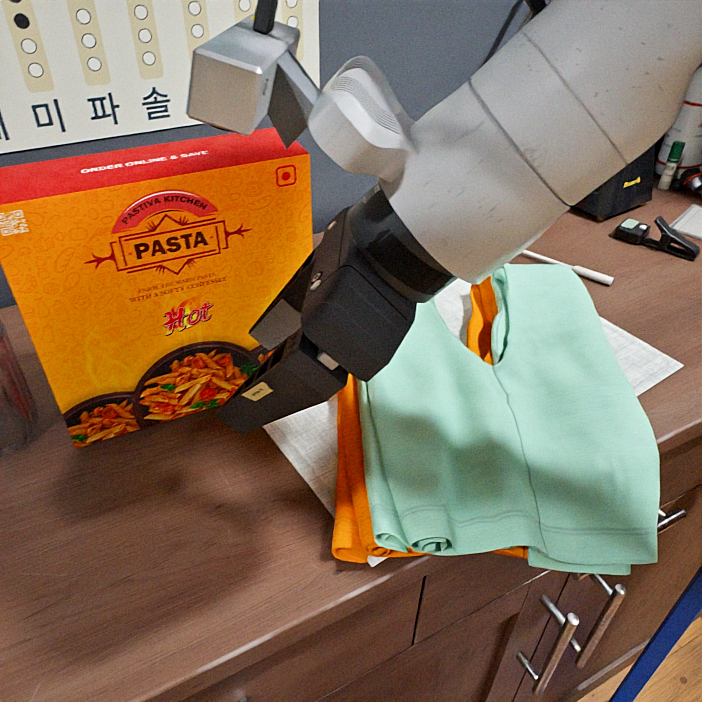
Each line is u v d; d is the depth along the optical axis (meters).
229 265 0.459
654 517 0.468
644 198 0.856
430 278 0.274
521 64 0.228
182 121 0.643
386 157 0.244
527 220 0.248
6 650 0.370
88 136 0.608
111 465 0.484
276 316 0.370
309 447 0.501
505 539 0.414
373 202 0.273
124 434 0.510
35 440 0.503
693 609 0.804
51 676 0.359
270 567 0.416
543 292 0.611
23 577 0.407
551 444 0.488
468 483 0.453
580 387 0.519
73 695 0.351
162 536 0.434
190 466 0.484
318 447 0.501
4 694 0.351
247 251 0.458
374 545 0.407
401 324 0.276
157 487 0.467
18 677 0.358
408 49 0.724
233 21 0.612
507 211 0.243
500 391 0.524
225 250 0.450
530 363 0.547
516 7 0.762
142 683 0.357
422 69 0.748
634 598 0.879
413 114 0.778
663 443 0.520
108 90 0.593
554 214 0.253
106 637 0.377
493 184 0.238
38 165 0.413
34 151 0.594
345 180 0.785
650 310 0.666
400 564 0.420
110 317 0.441
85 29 0.556
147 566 0.415
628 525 0.460
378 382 0.511
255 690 0.439
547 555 0.426
